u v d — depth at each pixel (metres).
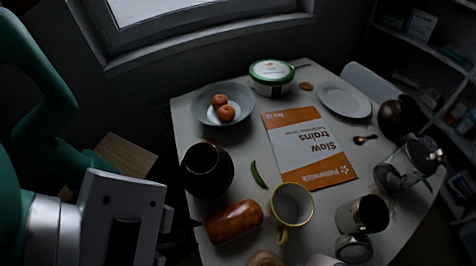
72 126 0.706
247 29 0.644
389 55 0.933
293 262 0.215
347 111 0.436
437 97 0.530
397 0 0.665
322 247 0.219
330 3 0.684
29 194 0.063
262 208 0.304
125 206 0.111
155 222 0.131
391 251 0.158
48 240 0.051
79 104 0.644
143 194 0.128
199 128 0.505
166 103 0.736
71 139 0.758
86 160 0.327
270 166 0.371
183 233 0.739
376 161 0.304
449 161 0.519
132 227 0.102
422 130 0.605
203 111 0.536
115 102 0.717
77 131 0.740
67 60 0.496
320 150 0.367
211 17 0.707
